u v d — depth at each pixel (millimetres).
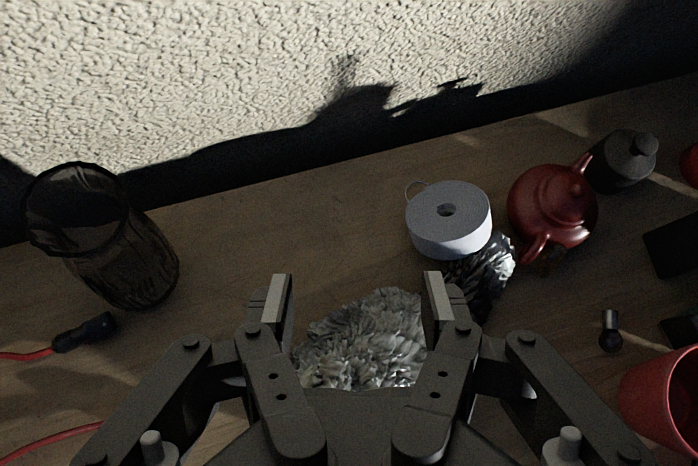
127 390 547
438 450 128
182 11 384
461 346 175
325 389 162
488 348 182
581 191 563
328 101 579
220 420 551
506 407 182
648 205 668
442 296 204
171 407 159
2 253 565
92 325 539
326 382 372
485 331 605
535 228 595
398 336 473
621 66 746
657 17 634
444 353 165
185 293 577
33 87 411
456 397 147
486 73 634
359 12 448
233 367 181
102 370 549
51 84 414
